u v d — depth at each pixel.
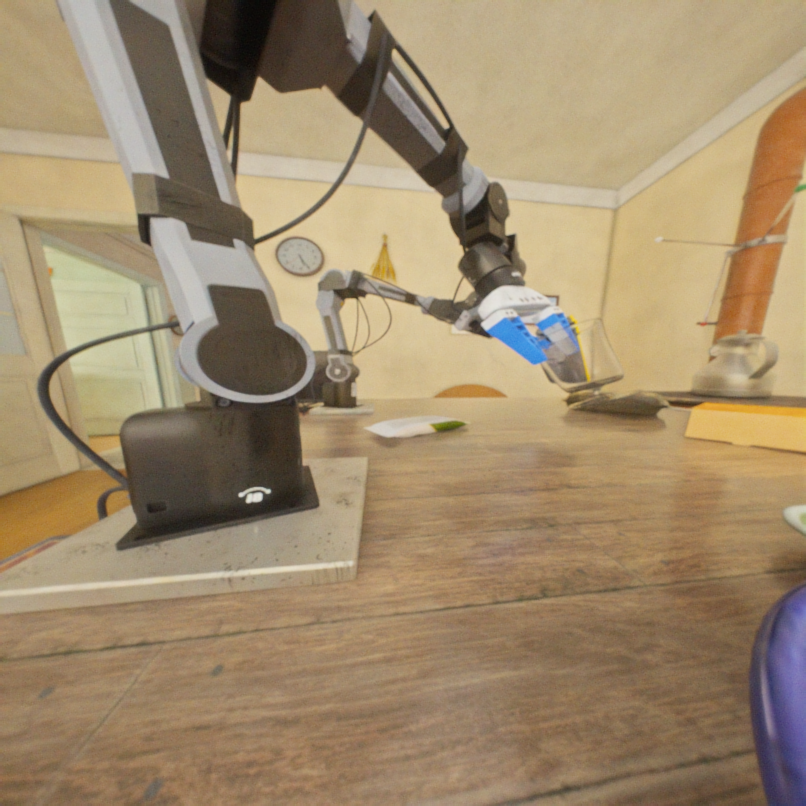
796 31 0.936
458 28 0.931
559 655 0.086
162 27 0.106
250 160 1.486
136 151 0.108
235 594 0.110
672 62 1.030
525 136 1.351
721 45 0.976
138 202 0.112
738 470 0.256
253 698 0.074
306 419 0.541
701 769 0.061
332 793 0.058
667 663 0.084
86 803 0.056
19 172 1.410
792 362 1.068
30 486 1.476
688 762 0.062
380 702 0.074
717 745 0.065
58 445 1.603
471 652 0.087
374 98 0.184
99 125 1.299
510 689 0.077
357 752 0.064
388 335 1.809
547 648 0.088
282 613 0.101
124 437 0.126
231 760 0.062
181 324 0.159
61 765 0.062
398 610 0.102
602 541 0.146
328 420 0.530
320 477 0.209
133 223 1.512
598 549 0.139
